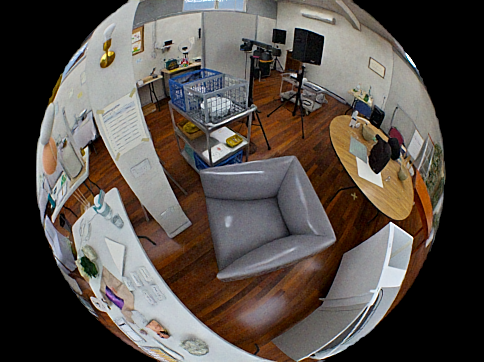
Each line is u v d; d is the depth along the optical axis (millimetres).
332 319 556
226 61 1969
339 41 2607
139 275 599
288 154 2250
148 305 490
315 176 2026
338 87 3754
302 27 3109
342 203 1771
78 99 1480
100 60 275
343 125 1526
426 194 876
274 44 4339
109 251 637
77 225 659
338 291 893
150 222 1544
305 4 2119
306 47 1517
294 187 1071
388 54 1362
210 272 1287
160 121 2702
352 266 967
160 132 2491
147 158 818
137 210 1613
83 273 362
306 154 2273
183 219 1446
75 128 1573
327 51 3199
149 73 2644
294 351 360
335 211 1704
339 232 1532
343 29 2111
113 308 359
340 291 863
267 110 2977
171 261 1312
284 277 1265
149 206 1031
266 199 1261
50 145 312
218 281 1235
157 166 905
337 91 3866
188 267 1296
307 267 1314
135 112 607
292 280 1239
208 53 1694
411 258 884
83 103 1686
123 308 393
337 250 1398
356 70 2885
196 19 2264
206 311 1019
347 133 1436
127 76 459
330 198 1818
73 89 1142
